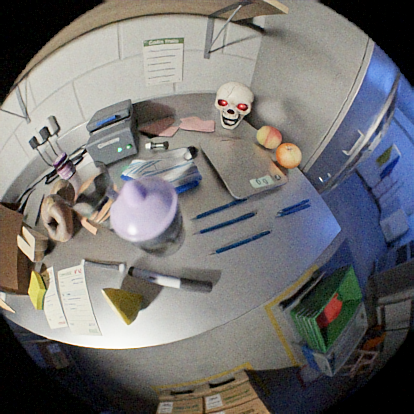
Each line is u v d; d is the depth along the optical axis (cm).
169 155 28.0
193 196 27.2
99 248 19.4
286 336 70.3
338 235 127.5
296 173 35.3
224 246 22.7
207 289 17.3
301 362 48.7
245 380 39.2
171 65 28.6
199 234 23.4
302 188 32.3
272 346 65.9
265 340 70.0
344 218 143.9
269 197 29.1
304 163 42.4
